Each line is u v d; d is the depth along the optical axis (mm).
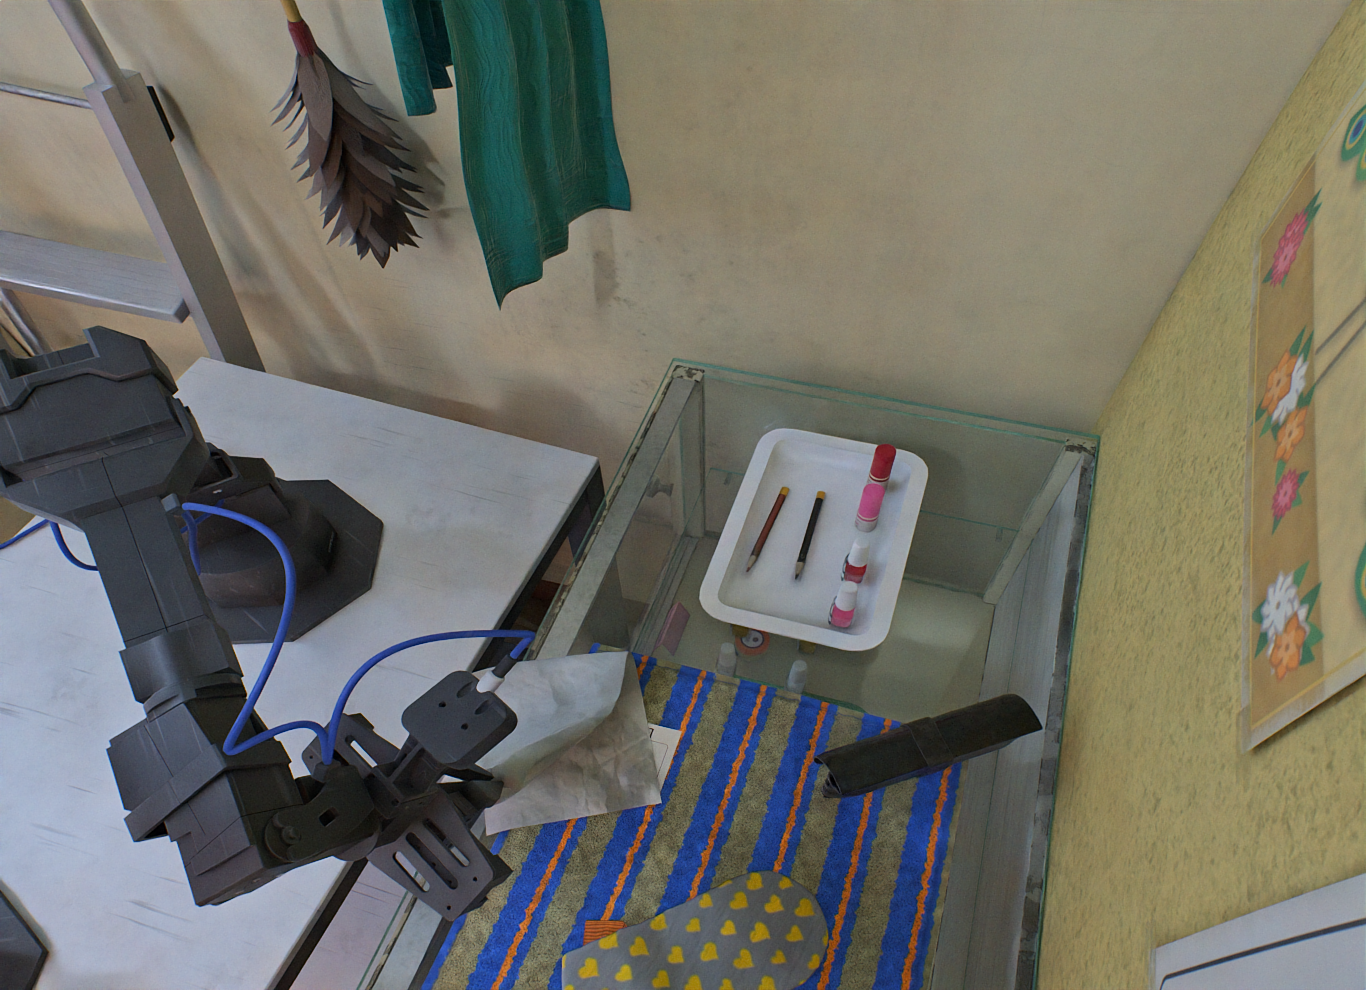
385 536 1062
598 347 1276
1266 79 784
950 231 976
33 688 964
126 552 602
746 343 1193
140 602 588
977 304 1046
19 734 937
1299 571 496
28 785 909
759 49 868
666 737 889
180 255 1166
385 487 1101
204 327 1245
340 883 872
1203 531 673
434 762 592
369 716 940
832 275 1064
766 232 1038
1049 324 1044
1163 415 864
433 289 1266
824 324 1130
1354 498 462
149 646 574
